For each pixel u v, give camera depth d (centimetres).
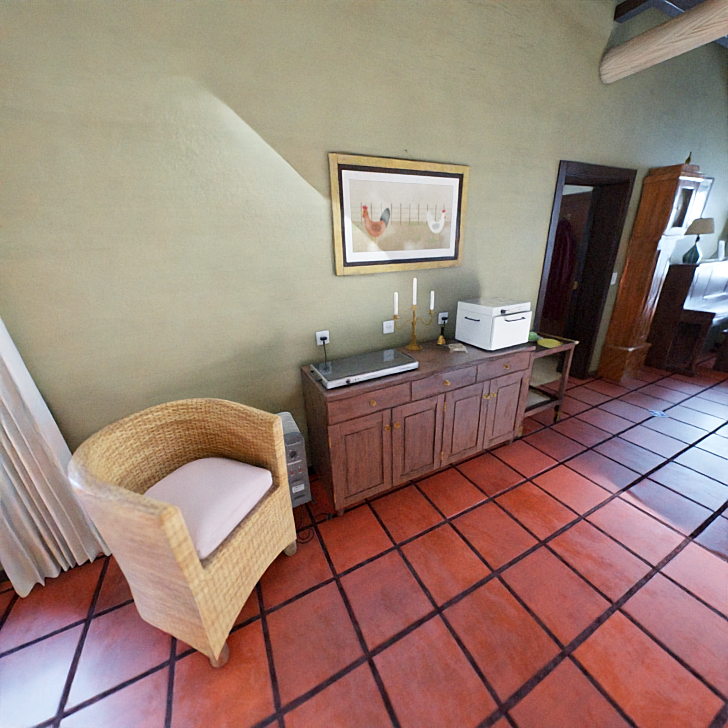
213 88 138.1
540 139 228.6
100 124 125.9
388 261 201.4
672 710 108.2
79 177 127.8
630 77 250.5
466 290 240.8
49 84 116.8
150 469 145.0
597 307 332.0
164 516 91.9
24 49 111.8
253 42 139.5
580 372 360.8
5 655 129.9
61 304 137.2
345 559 164.3
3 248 124.3
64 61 116.8
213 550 118.1
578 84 229.0
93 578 159.2
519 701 111.6
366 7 154.8
